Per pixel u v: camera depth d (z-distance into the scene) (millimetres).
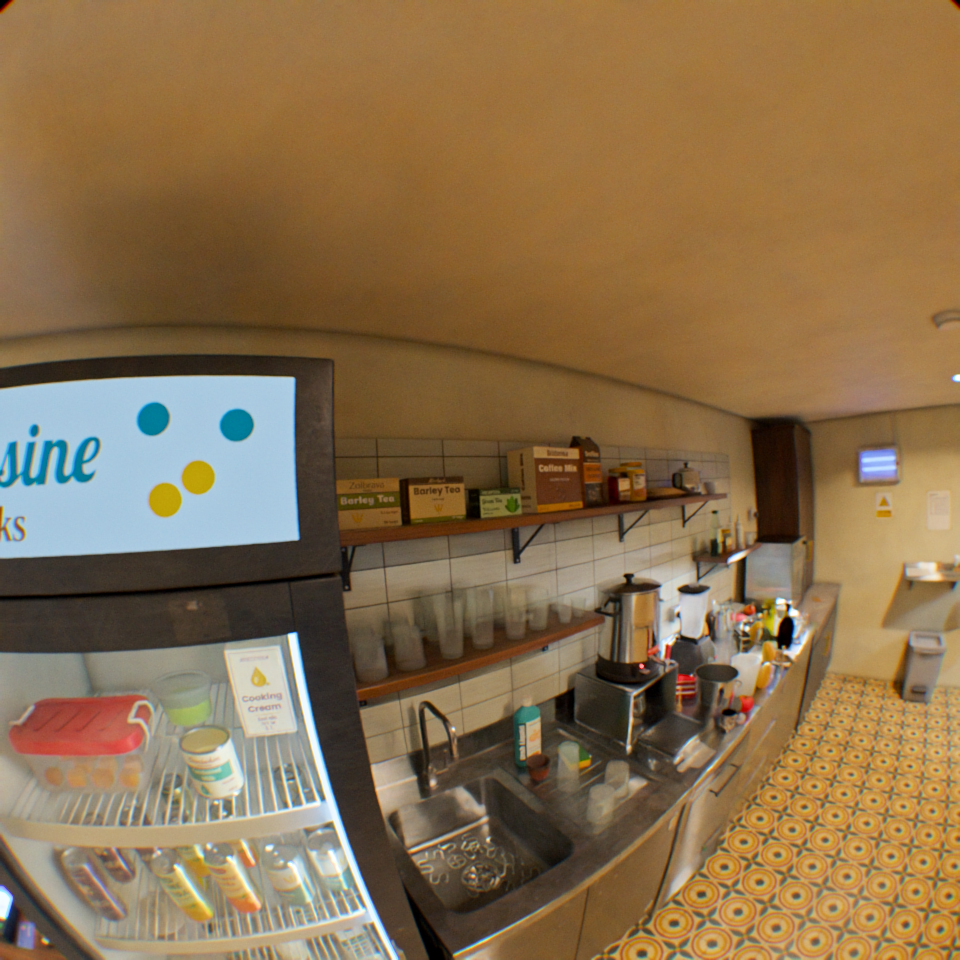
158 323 692
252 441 306
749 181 396
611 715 1150
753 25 133
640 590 1176
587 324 1020
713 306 857
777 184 382
